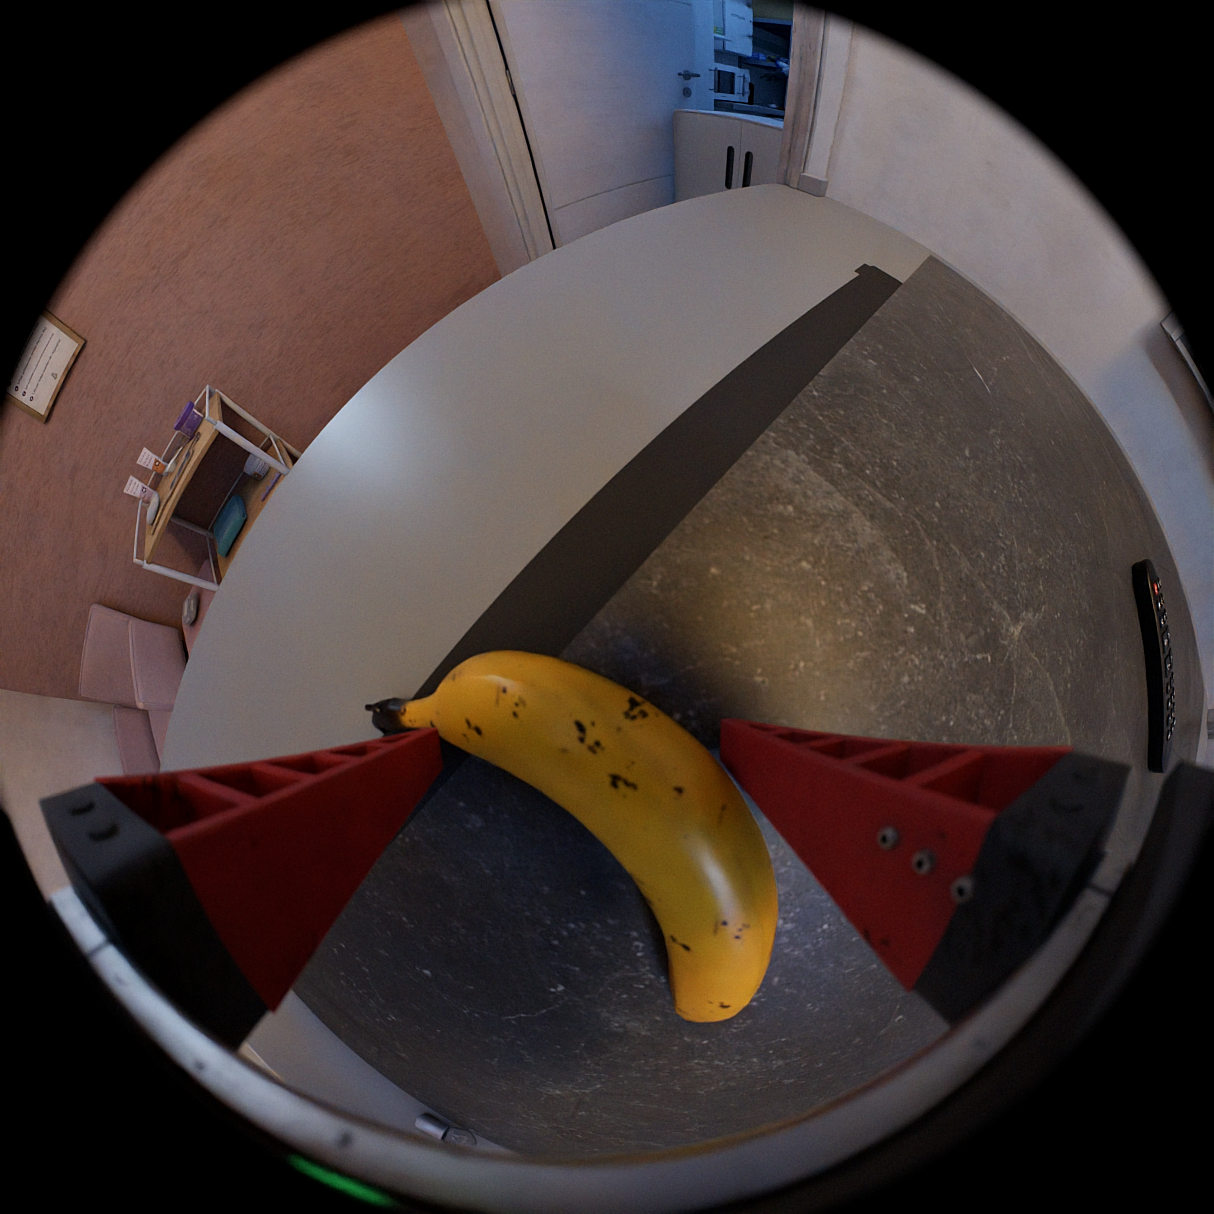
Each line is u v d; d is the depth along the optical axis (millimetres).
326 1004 91
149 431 376
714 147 473
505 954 98
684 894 67
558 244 830
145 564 408
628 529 126
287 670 132
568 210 709
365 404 160
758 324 142
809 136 120
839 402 127
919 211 175
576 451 135
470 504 135
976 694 97
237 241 247
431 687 122
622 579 122
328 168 254
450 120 303
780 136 301
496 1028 88
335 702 126
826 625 111
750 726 91
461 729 92
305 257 451
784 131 125
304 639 134
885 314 138
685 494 126
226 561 725
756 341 140
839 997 77
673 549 121
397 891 106
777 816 65
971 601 104
